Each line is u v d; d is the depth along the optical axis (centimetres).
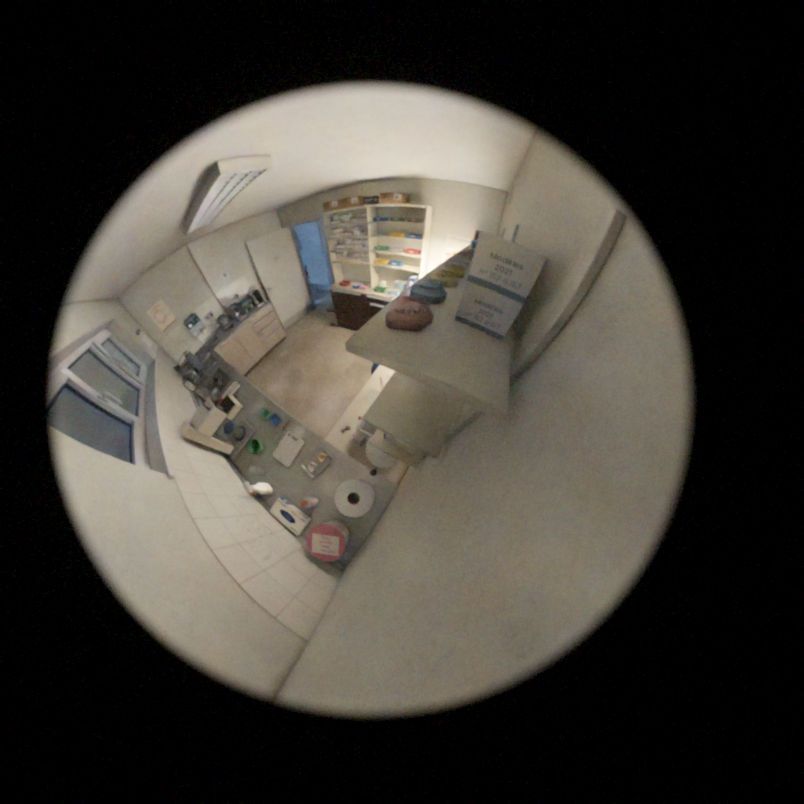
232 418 115.7
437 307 25.6
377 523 77.6
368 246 171.3
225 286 177.9
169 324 125.0
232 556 30.4
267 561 39.8
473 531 11.2
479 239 11.8
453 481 23.7
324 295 404.1
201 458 67.4
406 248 160.0
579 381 6.5
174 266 88.8
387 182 90.4
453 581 8.2
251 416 118.0
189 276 117.3
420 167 50.3
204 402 71.4
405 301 23.3
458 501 18.0
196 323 154.4
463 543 11.2
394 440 59.6
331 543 60.0
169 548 14.2
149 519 14.8
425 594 9.3
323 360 267.2
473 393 16.4
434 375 17.9
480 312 19.8
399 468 104.2
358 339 21.5
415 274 180.0
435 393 46.7
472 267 15.2
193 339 172.0
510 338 24.2
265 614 17.1
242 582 23.3
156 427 45.7
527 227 18.5
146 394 60.7
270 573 34.6
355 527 78.3
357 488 72.9
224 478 72.3
